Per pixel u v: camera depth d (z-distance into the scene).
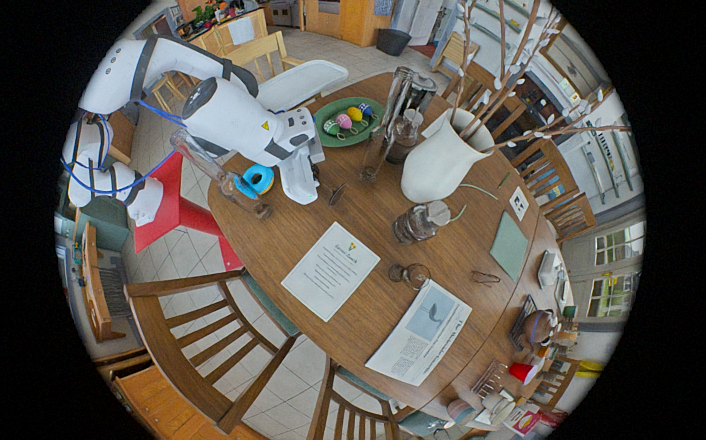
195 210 0.584
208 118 0.137
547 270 0.401
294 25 2.186
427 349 0.359
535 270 0.446
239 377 0.820
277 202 0.438
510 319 0.391
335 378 0.915
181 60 0.094
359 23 1.556
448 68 1.816
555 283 0.437
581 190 1.019
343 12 1.456
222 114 0.146
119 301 0.506
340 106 0.524
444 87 1.842
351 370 0.339
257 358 0.901
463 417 0.202
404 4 1.202
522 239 0.468
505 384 0.304
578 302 0.612
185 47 0.082
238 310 0.513
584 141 0.551
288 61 0.669
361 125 0.519
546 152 0.486
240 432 0.462
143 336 0.125
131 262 0.885
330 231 0.428
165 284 0.275
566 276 0.429
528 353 0.342
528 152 0.573
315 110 0.532
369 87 0.591
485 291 0.415
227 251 1.080
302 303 0.379
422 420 0.467
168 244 1.031
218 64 0.152
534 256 0.462
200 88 0.121
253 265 0.391
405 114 0.338
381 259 0.421
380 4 1.198
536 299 0.413
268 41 0.532
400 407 0.842
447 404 0.299
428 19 1.635
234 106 0.152
